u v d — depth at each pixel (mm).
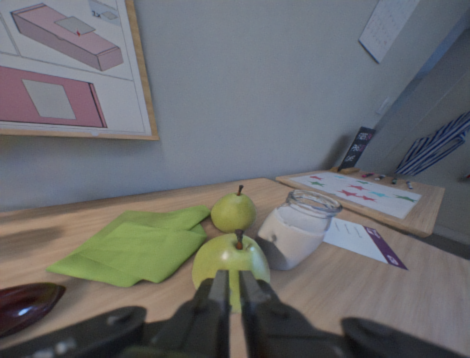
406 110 1243
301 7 265
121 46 166
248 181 464
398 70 557
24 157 212
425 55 585
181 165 350
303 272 167
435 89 1106
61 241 180
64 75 153
